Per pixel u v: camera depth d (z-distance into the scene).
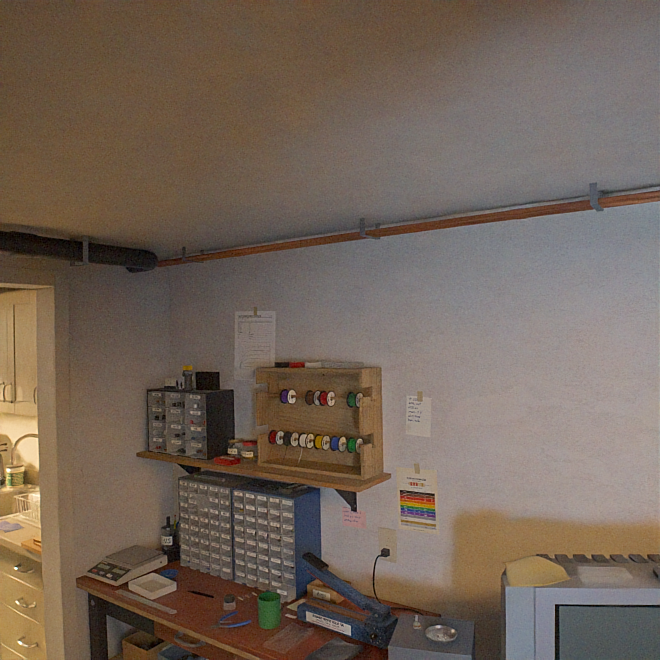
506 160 1.263
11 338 2.972
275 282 2.236
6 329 3.004
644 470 1.508
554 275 1.646
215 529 2.181
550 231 1.653
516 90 0.897
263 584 2.071
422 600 1.873
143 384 2.455
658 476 1.488
